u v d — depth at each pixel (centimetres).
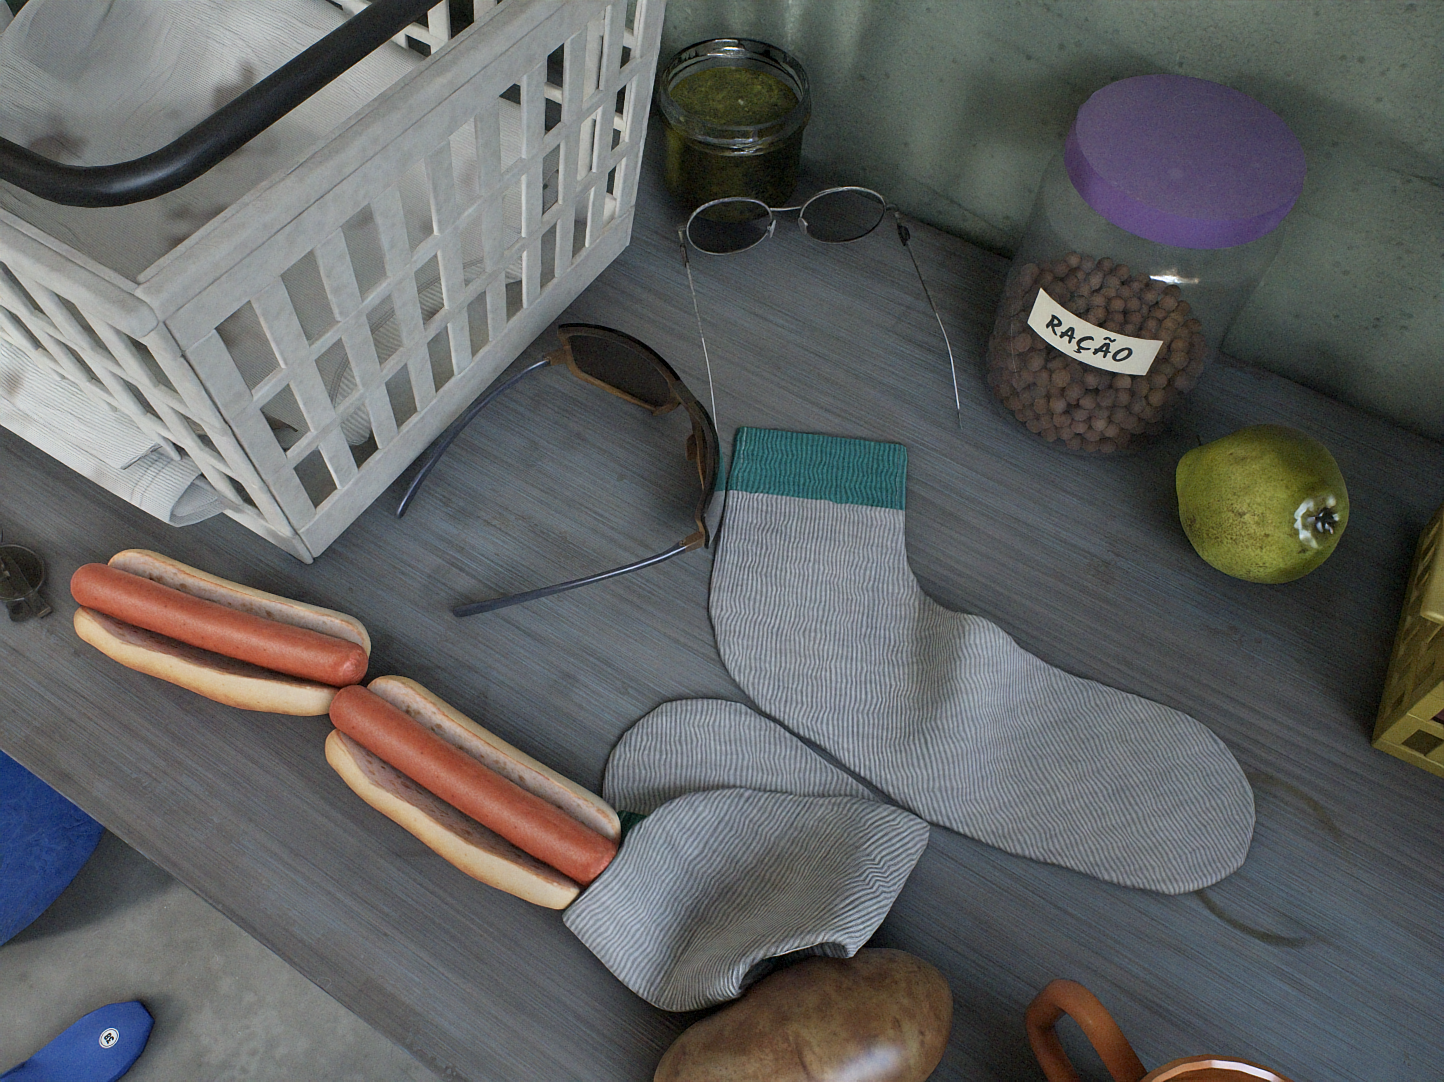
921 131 62.4
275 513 46.6
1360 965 43.4
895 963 38.5
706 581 51.7
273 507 46.1
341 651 44.7
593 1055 40.7
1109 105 47.8
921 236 64.8
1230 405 58.6
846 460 55.3
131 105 63.0
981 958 43.0
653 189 66.1
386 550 52.0
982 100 59.0
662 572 51.9
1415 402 57.9
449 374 57.2
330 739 43.4
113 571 46.6
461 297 50.2
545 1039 40.9
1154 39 52.0
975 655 46.9
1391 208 51.7
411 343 48.5
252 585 50.7
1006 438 56.9
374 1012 41.2
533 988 41.9
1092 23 53.0
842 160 66.8
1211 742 47.7
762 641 49.7
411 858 44.3
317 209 38.2
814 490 54.3
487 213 48.2
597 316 60.5
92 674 48.1
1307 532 46.8
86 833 117.2
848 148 65.9
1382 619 51.8
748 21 63.4
